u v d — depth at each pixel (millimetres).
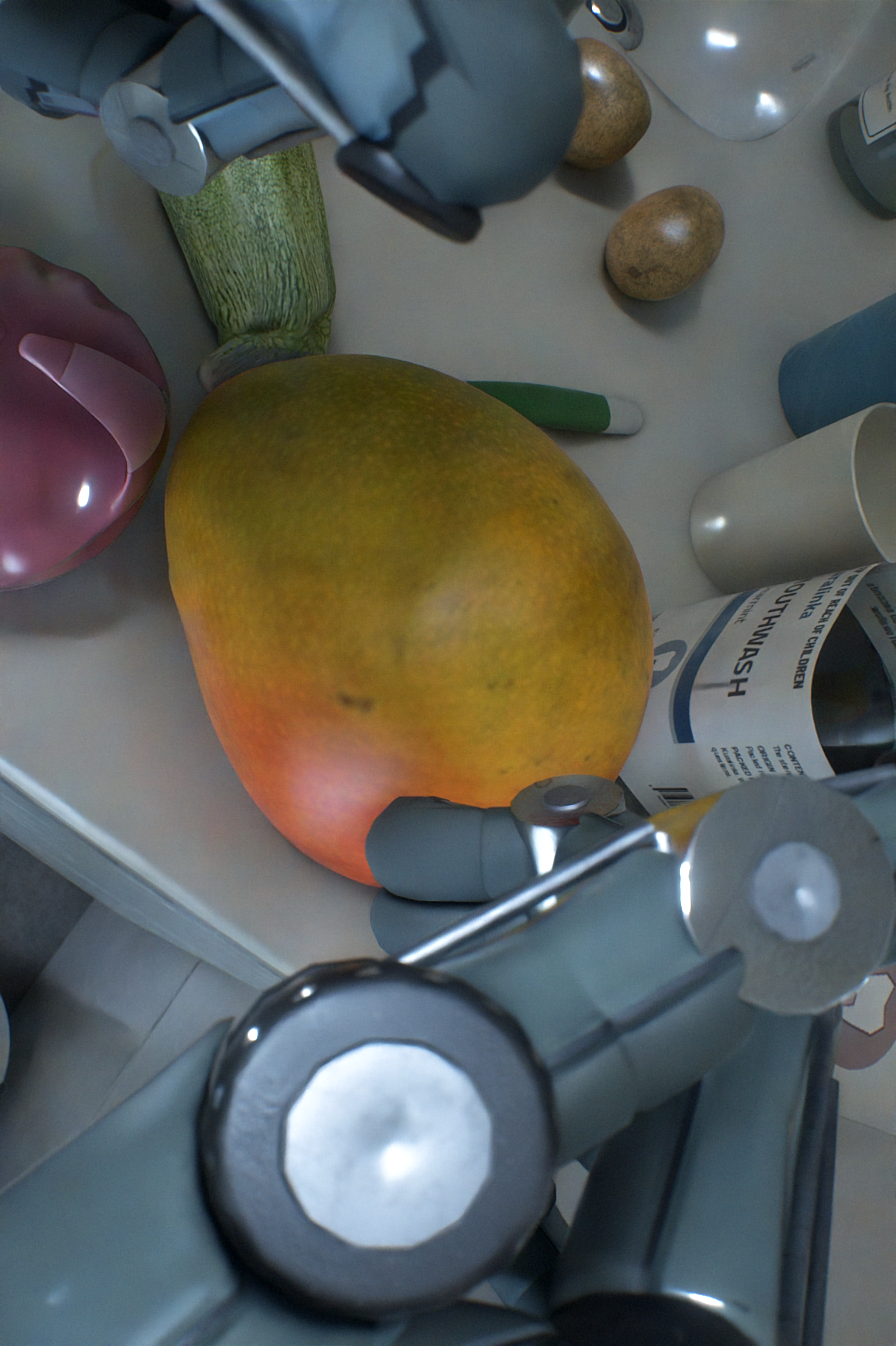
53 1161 61
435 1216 57
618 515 375
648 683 243
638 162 408
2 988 992
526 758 216
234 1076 58
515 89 57
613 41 413
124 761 269
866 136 464
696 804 77
